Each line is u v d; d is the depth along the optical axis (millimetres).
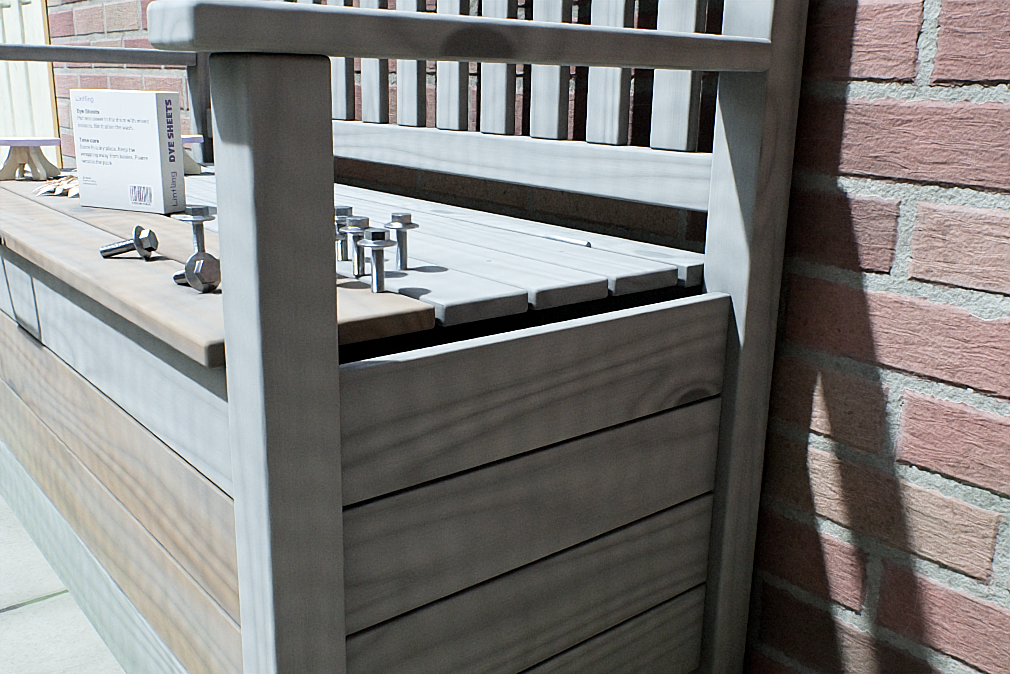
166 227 946
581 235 956
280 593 554
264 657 573
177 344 582
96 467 839
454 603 670
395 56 526
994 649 736
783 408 854
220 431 596
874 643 818
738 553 868
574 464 721
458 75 1076
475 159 1064
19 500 1132
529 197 1081
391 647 641
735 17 760
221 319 598
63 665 993
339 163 1399
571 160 944
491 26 558
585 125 995
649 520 797
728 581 868
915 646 788
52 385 920
